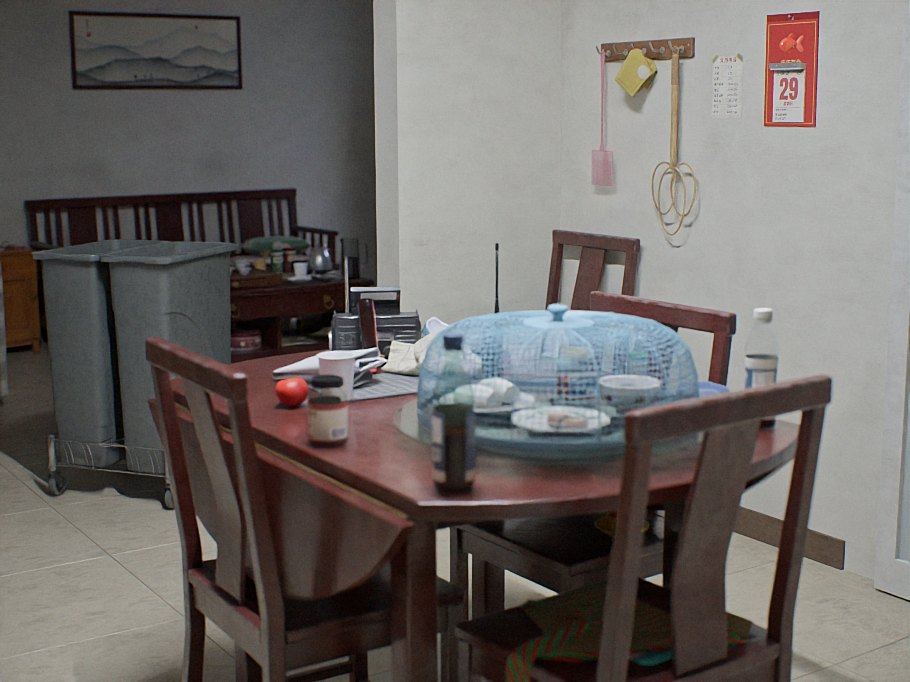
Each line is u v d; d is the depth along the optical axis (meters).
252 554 2.226
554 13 4.624
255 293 6.694
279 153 8.429
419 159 4.393
